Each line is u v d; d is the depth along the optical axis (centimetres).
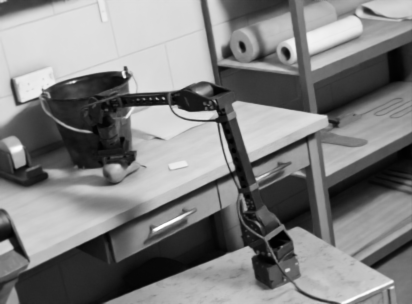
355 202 395.5
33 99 301.6
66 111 272.6
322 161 322.9
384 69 423.5
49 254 228.8
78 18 308.0
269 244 231.1
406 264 362.7
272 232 224.9
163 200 250.9
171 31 335.6
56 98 289.4
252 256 231.8
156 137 301.8
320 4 360.5
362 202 394.2
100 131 255.4
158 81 335.5
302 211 401.6
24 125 301.0
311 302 216.1
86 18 310.1
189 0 338.9
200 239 363.1
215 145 282.5
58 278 320.4
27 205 260.5
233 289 229.3
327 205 328.8
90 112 253.0
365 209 386.5
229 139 223.7
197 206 265.3
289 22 346.8
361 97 412.3
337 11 395.0
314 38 328.3
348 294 216.6
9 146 281.9
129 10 321.4
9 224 171.8
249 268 239.0
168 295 232.5
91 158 279.9
